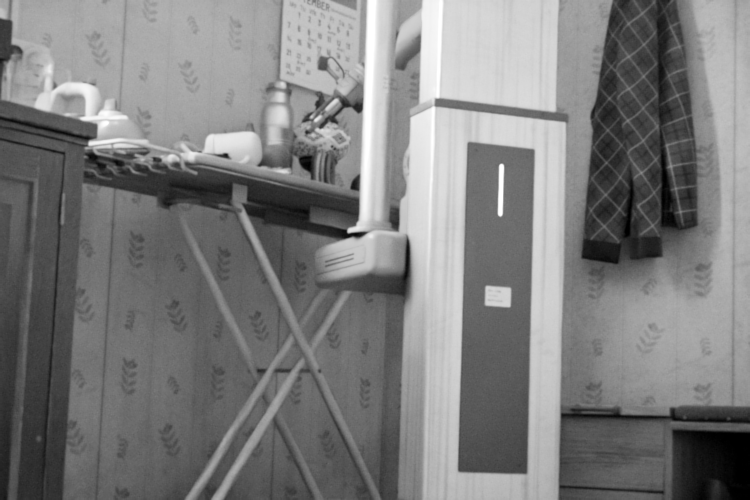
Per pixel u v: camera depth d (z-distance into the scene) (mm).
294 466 3469
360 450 3669
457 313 2444
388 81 2583
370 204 2552
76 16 3004
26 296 2310
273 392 3423
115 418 3036
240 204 2844
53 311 2348
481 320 2456
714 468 3055
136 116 3122
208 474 2908
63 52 2972
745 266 3199
